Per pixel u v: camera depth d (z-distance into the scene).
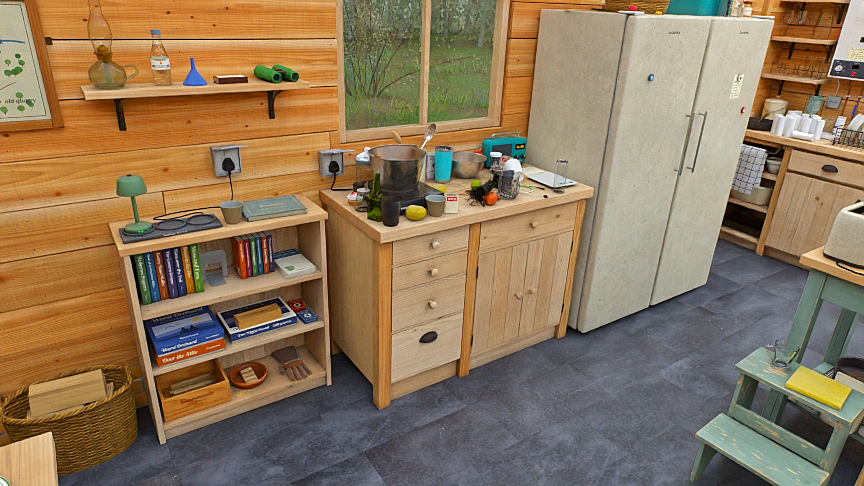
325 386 2.741
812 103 4.256
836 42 4.139
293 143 2.516
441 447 2.400
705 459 2.266
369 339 2.537
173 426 2.355
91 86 1.979
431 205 2.360
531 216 2.716
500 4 2.936
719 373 2.968
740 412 2.259
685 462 2.378
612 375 2.915
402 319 2.480
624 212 3.001
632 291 3.329
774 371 2.183
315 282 2.595
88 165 2.098
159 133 2.196
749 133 4.279
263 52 2.306
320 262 2.490
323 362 2.722
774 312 3.593
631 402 2.722
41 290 2.157
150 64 2.095
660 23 2.630
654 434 2.525
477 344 2.827
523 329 2.995
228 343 2.416
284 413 2.554
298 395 2.672
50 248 2.124
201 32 2.153
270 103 2.386
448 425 2.525
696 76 2.934
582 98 2.871
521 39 3.027
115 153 2.134
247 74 2.301
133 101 2.108
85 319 2.283
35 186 2.028
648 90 2.754
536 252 2.832
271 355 2.812
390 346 2.497
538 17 3.040
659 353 3.117
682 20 2.712
